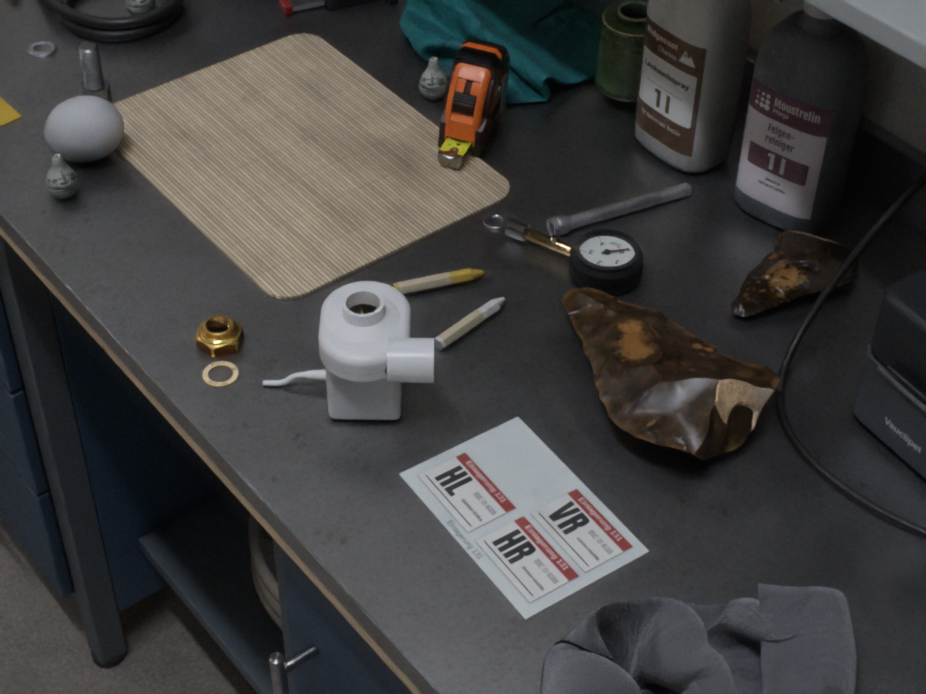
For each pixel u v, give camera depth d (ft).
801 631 3.612
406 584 3.818
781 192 4.727
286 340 4.445
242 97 5.295
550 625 3.734
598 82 5.270
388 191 4.929
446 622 3.737
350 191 4.926
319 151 5.078
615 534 3.934
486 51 4.972
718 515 3.991
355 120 5.206
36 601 7.447
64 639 7.289
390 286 4.181
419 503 4.008
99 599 6.862
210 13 5.706
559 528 3.946
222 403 4.259
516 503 4.009
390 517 3.972
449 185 4.955
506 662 3.655
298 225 4.800
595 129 5.209
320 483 4.053
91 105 4.910
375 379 4.019
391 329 4.050
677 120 4.911
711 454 4.064
